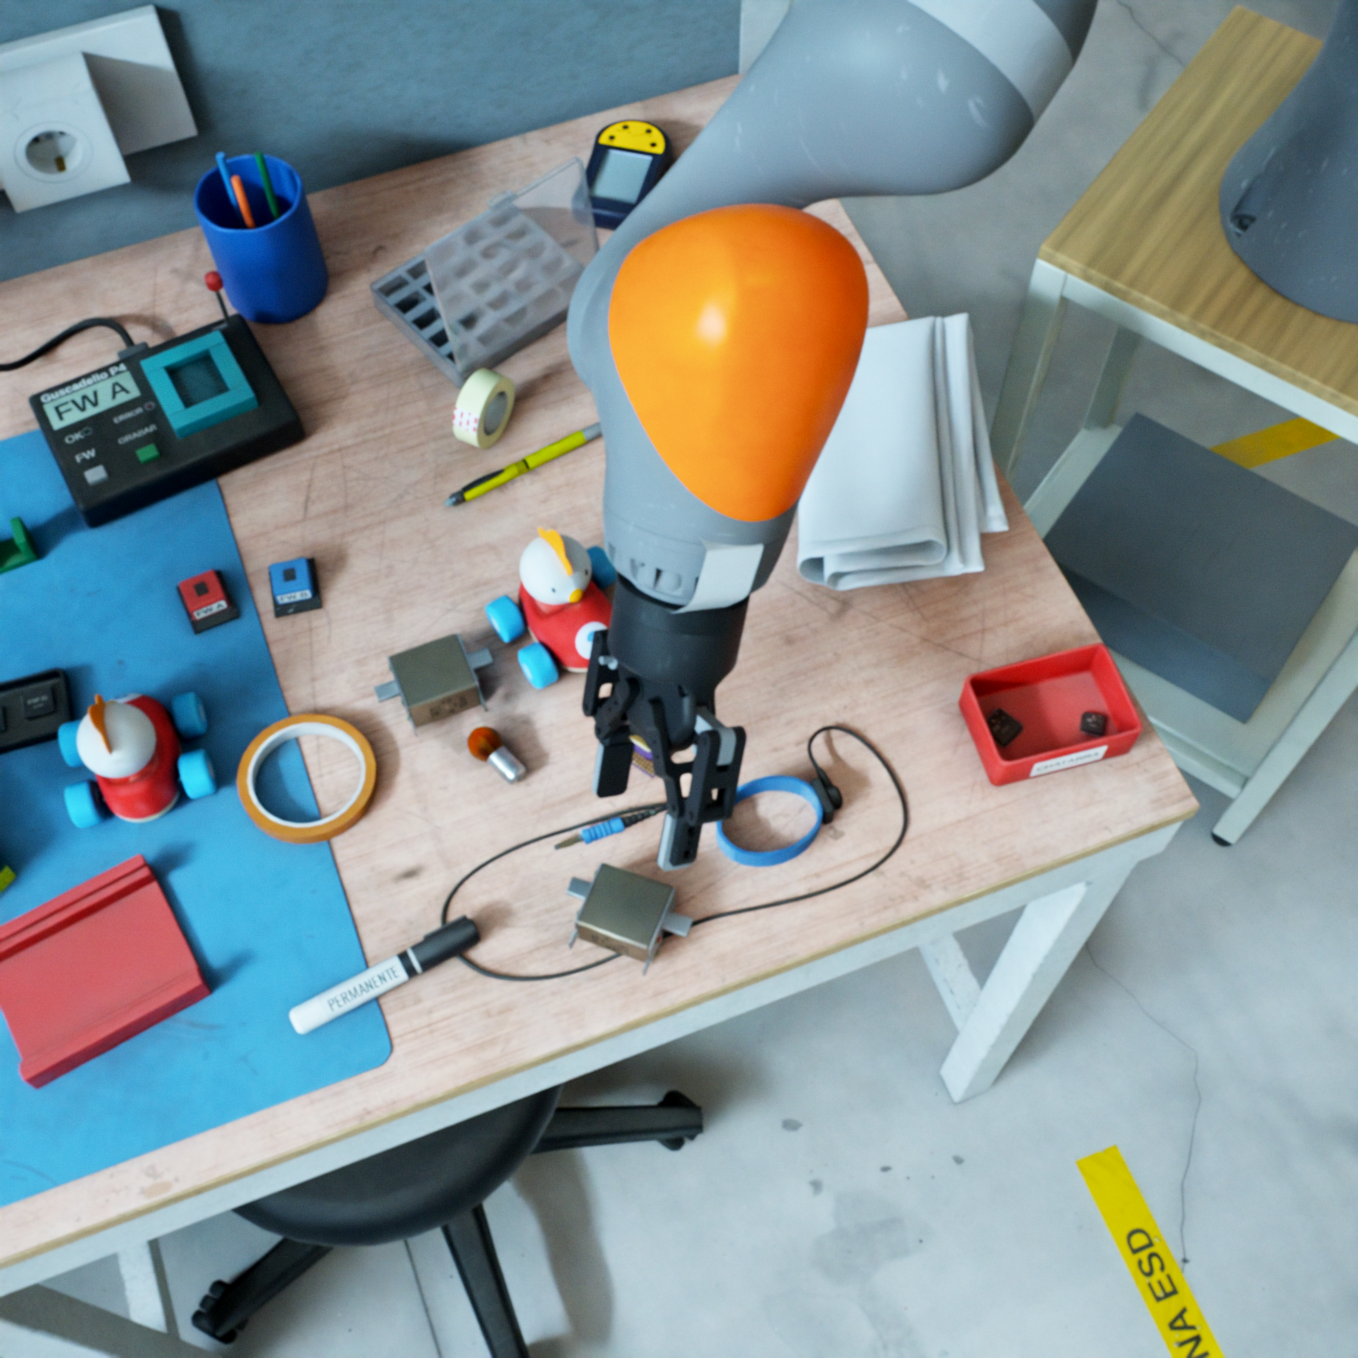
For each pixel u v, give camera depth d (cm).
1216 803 189.2
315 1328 162.8
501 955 99.7
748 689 108.3
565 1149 171.0
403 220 128.7
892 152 78.2
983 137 77.0
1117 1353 161.0
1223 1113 172.1
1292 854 186.1
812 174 82.6
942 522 105.1
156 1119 94.9
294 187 119.4
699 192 84.7
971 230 232.0
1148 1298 163.3
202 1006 98.1
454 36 122.6
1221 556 175.5
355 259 126.8
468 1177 120.8
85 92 108.9
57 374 121.7
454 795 104.8
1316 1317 162.4
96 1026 95.8
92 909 100.0
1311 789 189.9
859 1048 175.8
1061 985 179.0
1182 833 187.4
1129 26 252.1
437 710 106.1
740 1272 165.0
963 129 76.3
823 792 102.4
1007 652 109.5
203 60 116.3
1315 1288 163.7
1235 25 144.7
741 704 107.8
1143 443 182.8
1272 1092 173.1
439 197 129.9
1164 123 138.9
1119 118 242.5
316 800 104.8
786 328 75.6
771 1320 162.8
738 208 76.8
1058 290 135.0
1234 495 179.3
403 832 103.6
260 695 108.3
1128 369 186.6
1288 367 126.2
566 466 117.1
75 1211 92.6
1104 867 109.5
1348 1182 168.6
